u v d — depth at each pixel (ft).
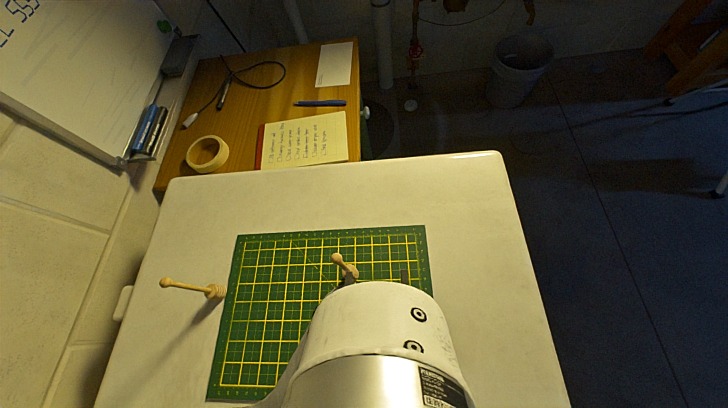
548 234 3.898
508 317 1.105
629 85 4.741
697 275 3.427
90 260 1.668
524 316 1.099
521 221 4.031
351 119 2.098
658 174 4.025
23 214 1.381
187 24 2.633
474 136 4.769
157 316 1.325
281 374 1.131
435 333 0.400
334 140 2.007
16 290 1.338
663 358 3.138
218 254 1.417
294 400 0.300
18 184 1.371
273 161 2.009
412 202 1.380
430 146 4.816
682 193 3.864
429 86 5.410
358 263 1.279
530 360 1.035
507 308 1.119
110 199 1.810
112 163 1.790
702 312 3.263
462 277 1.195
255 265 1.351
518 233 1.243
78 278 1.600
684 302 3.330
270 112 2.260
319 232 1.375
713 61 3.918
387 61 4.921
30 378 1.367
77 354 1.571
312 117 2.136
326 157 1.953
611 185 4.059
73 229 1.591
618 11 4.449
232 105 2.365
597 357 3.231
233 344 1.209
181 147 2.241
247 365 1.164
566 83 4.955
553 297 3.558
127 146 1.897
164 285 1.002
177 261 1.436
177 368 1.210
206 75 2.596
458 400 0.290
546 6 4.373
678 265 3.503
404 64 5.331
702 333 3.181
